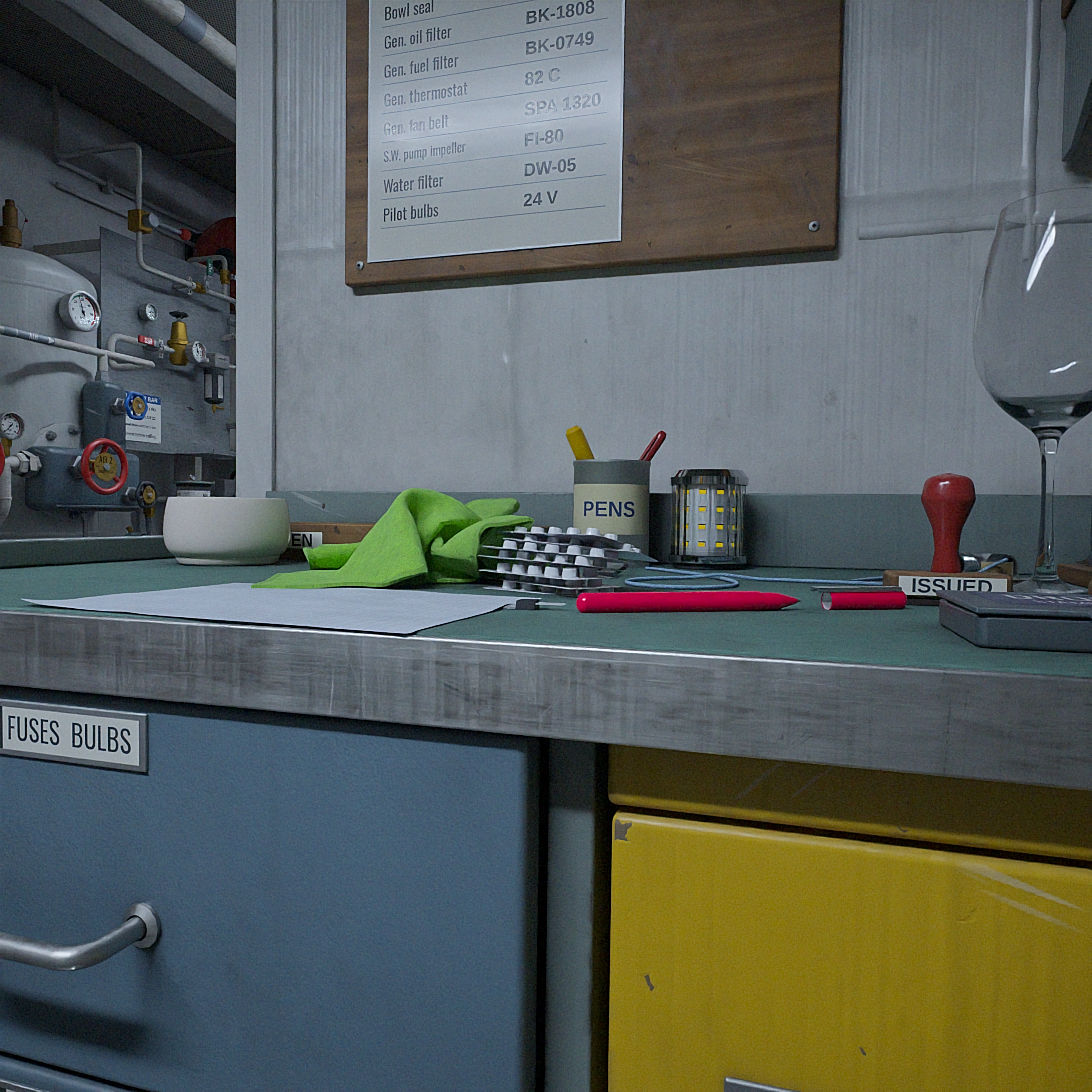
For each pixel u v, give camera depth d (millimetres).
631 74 828
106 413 2156
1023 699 261
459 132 883
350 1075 345
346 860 342
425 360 922
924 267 768
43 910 392
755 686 285
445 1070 331
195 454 2750
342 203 947
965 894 284
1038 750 260
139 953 376
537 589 519
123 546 745
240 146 976
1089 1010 273
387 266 915
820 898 298
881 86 775
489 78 871
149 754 371
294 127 963
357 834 340
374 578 516
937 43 760
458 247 887
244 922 358
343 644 333
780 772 301
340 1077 346
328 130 950
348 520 927
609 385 861
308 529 803
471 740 324
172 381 2747
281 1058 355
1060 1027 276
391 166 908
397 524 539
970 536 740
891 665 273
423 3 891
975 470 761
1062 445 739
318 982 348
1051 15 732
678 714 293
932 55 761
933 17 760
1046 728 259
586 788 331
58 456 2018
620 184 833
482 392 903
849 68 783
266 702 344
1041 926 277
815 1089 300
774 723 283
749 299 816
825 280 794
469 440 909
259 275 974
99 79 2543
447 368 914
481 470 906
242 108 974
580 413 871
